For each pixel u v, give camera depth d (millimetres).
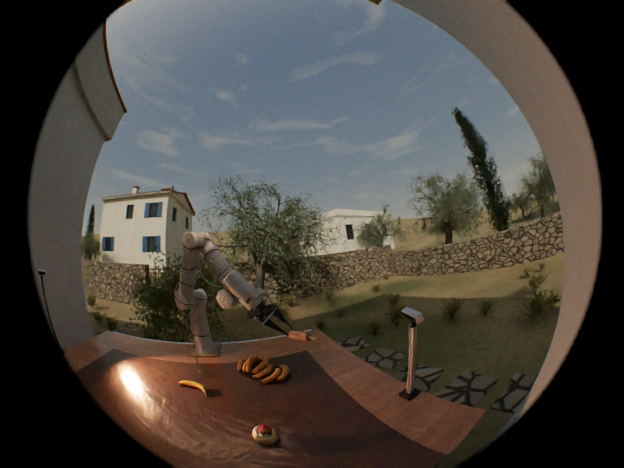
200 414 257
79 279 577
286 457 143
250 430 248
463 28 144
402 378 1145
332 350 867
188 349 773
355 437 219
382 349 1858
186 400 306
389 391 416
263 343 1017
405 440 148
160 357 560
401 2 339
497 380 415
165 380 376
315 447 191
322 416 343
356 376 573
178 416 192
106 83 587
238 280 752
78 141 510
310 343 996
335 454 155
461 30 167
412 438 145
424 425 180
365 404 376
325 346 931
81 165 675
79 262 643
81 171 695
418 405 284
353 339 2355
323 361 752
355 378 559
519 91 131
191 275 835
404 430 193
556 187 135
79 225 718
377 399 388
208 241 928
